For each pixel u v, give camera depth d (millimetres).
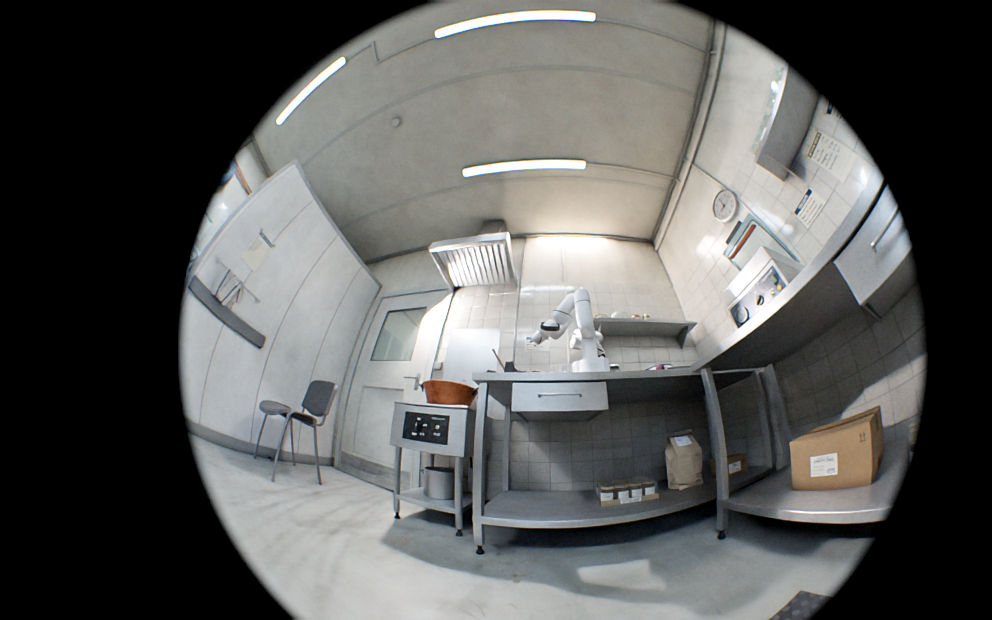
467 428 1001
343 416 1419
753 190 743
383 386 1590
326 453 1173
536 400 901
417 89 623
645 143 1295
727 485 592
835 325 413
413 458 1337
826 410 447
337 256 1355
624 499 857
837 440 215
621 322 1603
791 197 480
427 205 1867
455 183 1690
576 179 1754
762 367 937
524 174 1696
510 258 1665
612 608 285
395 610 157
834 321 390
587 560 594
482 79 714
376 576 256
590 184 1803
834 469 190
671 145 1248
